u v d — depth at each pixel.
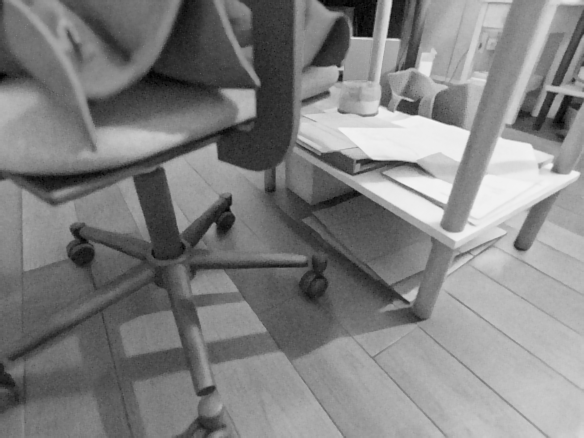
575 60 1.734
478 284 0.763
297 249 0.846
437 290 0.623
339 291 0.731
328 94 0.500
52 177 0.248
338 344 0.620
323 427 0.500
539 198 0.669
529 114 1.934
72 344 0.603
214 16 0.207
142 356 0.588
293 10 0.249
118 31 0.248
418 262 0.794
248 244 0.857
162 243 0.577
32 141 0.212
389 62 1.825
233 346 0.610
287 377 0.564
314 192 1.004
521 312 0.698
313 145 0.720
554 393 0.556
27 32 0.177
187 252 0.614
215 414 0.422
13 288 0.708
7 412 0.504
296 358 0.594
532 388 0.562
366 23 2.573
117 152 0.234
